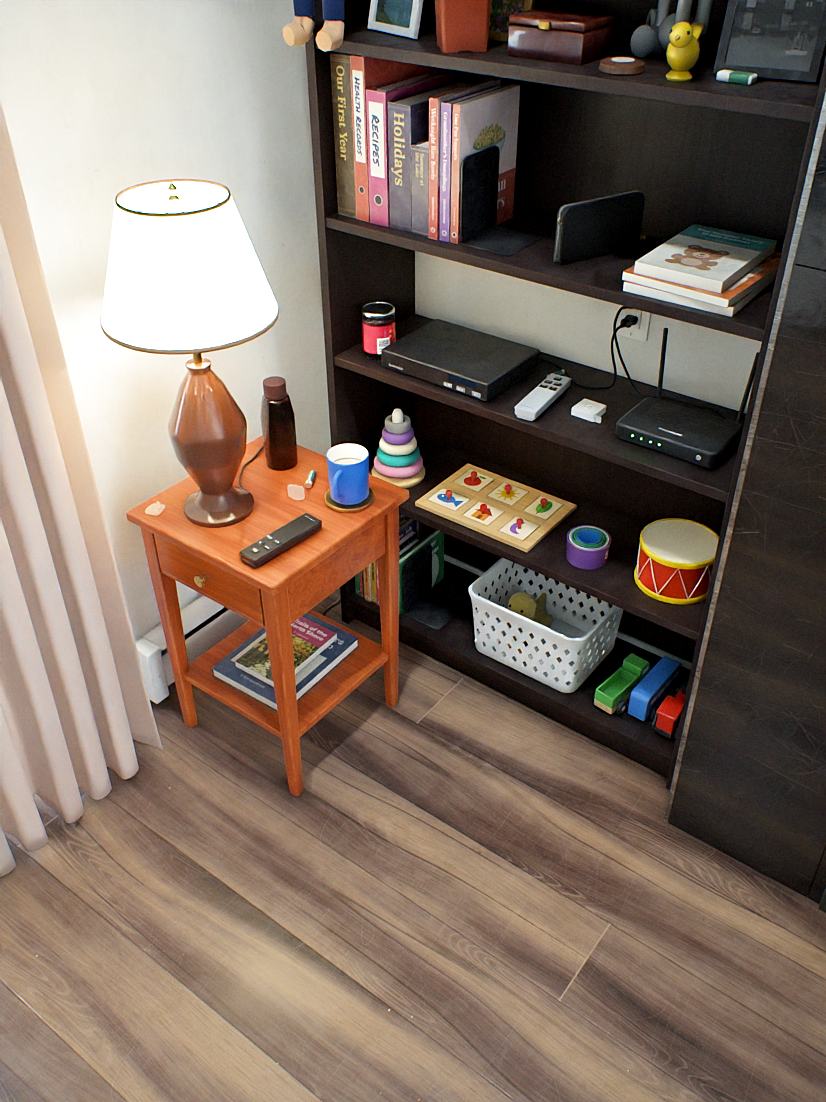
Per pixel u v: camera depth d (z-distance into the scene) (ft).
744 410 6.430
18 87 5.344
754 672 5.802
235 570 5.979
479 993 5.893
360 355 7.121
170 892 6.446
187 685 7.366
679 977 5.975
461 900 6.391
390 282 7.329
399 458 7.543
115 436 6.708
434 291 7.514
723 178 5.784
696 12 5.056
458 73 6.498
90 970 6.020
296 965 6.037
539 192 6.545
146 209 5.209
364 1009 5.816
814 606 5.347
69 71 5.541
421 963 6.044
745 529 5.378
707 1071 5.538
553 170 6.410
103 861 6.638
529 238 6.166
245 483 6.730
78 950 6.125
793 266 4.564
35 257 5.115
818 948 6.131
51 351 5.457
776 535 5.280
